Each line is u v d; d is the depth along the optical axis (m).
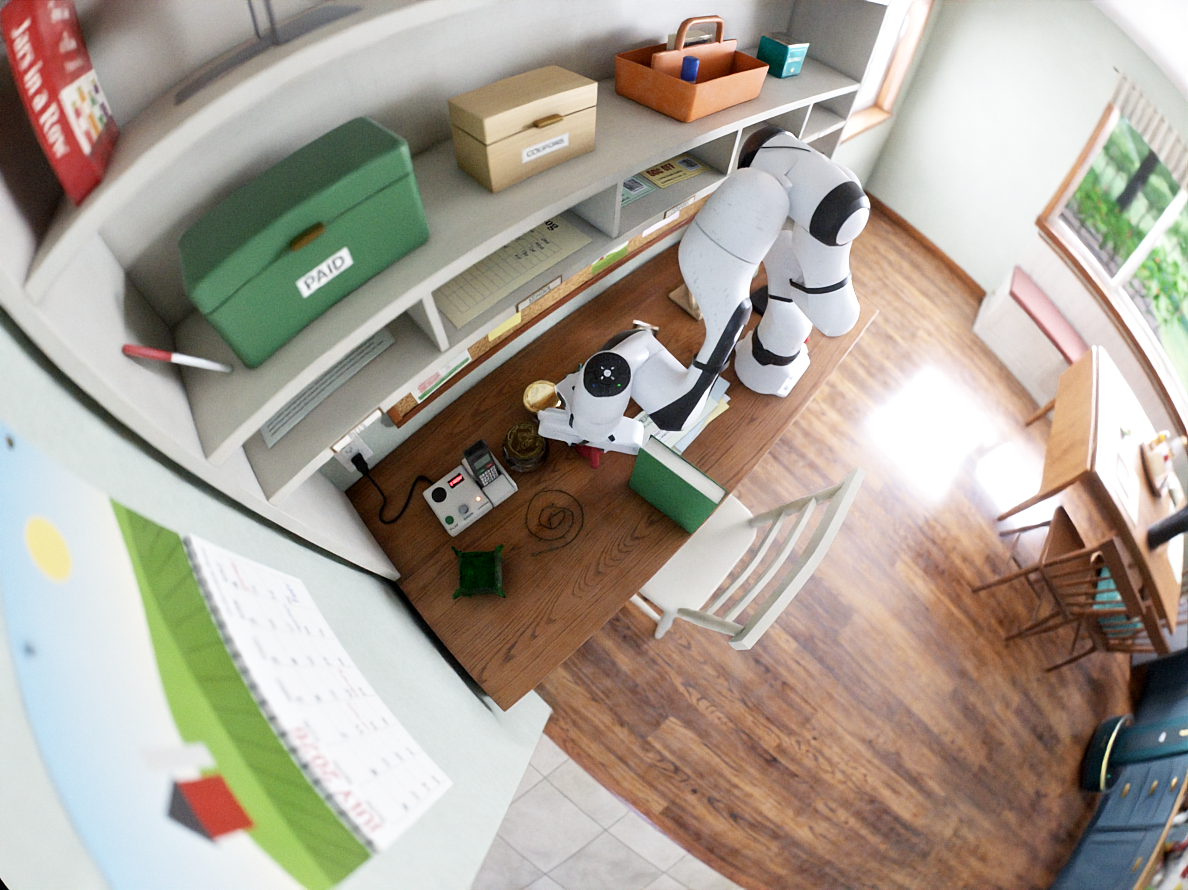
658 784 1.328
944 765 1.278
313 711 0.288
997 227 2.107
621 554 0.958
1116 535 1.627
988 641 1.531
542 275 0.621
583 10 0.532
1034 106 1.343
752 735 1.413
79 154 0.110
